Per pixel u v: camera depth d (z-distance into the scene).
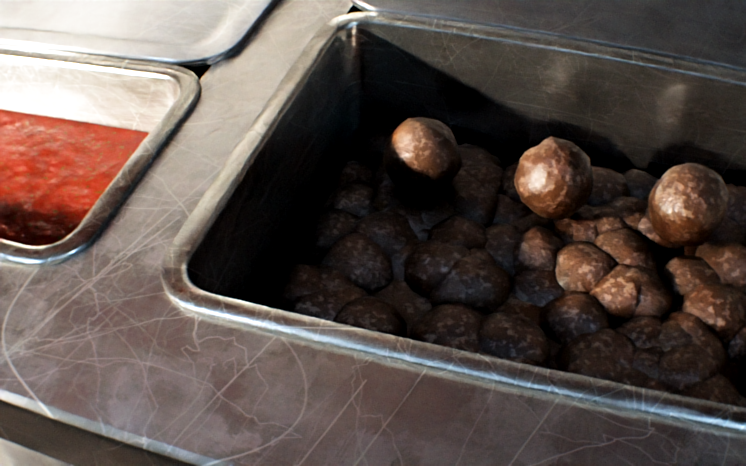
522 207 0.524
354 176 0.558
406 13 0.561
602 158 0.565
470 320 0.457
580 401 0.348
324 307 0.470
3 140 0.557
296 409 0.352
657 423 0.340
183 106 0.497
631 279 0.473
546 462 0.330
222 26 0.563
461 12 0.557
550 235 0.501
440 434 0.341
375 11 0.568
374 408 0.351
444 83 0.569
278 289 0.485
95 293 0.400
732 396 0.421
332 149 0.569
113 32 0.566
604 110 0.544
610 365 0.435
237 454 0.337
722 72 0.509
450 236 0.502
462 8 0.561
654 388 0.429
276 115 0.487
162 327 0.385
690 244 0.477
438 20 0.555
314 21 0.565
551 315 0.466
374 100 0.593
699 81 0.510
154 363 0.370
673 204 0.464
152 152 0.468
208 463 0.335
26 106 0.574
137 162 0.463
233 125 0.488
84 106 0.557
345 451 0.337
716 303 0.457
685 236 0.469
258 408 0.353
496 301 0.479
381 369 0.365
